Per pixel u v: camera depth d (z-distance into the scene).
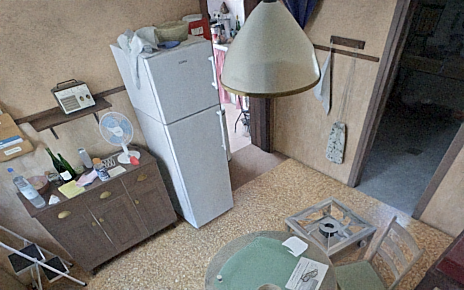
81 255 2.522
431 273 2.024
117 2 1.990
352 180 3.391
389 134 4.234
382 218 3.098
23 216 2.377
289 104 3.439
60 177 2.342
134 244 3.032
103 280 2.742
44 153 2.218
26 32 1.779
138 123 2.573
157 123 2.239
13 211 2.305
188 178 2.590
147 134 2.539
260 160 3.956
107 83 2.231
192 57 1.987
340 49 2.627
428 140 4.073
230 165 3.913
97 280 2.746
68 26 1.892
